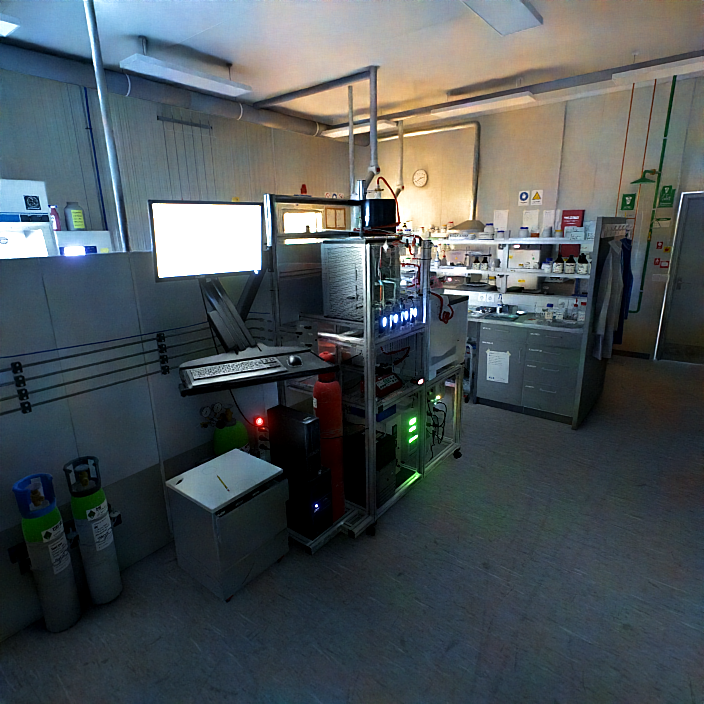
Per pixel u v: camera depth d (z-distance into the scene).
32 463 1.988
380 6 3.373
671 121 5.264
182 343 2.445
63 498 2.112
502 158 6.500
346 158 7.931
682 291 5.599
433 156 7.133
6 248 4.256
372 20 3.596
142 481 2.428
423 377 2.828
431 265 5.075
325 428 2.443
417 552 2.498
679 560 2.406
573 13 3.557
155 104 5.203
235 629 2.041
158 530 2.550
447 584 2.271
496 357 4.260
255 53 4.216
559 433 3.884
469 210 6.967
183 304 2.449
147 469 2.440
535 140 6.185
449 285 6.696
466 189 6.923
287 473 2.396
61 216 4.627
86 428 2.146
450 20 3.625
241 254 2.262
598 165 5.799
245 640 1.986
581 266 4.041
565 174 6.052
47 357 1.972
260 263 2.347
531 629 2.012
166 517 2.579
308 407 3.414
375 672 1.831
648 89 5.328
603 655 1.887
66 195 4.635
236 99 5.675
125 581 2.336
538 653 1.900
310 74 4.813
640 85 5.342
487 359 4.321
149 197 5.305
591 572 2.333
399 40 3.988
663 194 5.455
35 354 1.935
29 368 1.925
